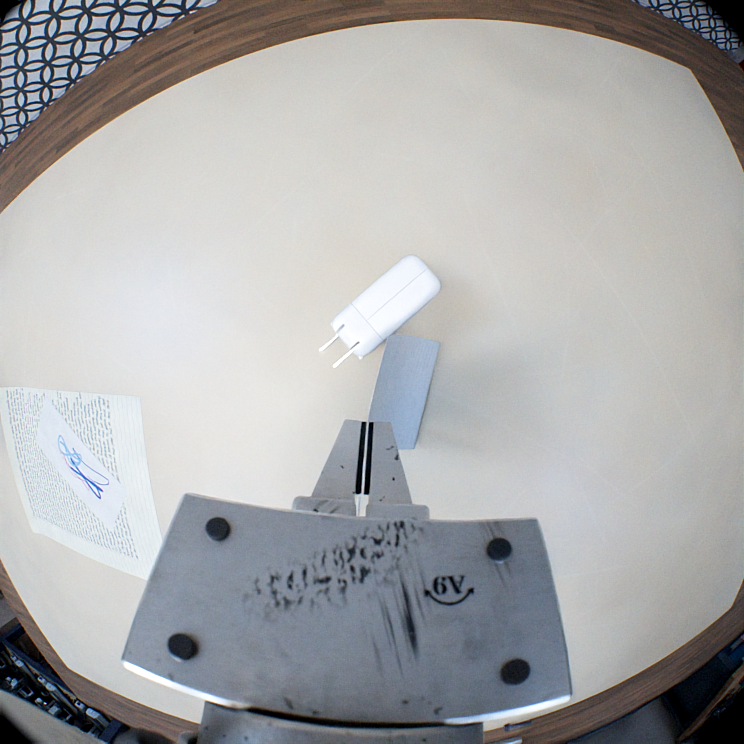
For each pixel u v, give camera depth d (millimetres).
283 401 270
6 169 289
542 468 258
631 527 253
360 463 124
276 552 70
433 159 248
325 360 265
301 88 251
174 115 261
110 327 280
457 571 67
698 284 232
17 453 299
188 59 256
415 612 60
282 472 274
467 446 261
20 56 140
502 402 257
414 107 245
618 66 217
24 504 302
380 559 70
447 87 241
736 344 229
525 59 230
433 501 266
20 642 1142
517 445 258
